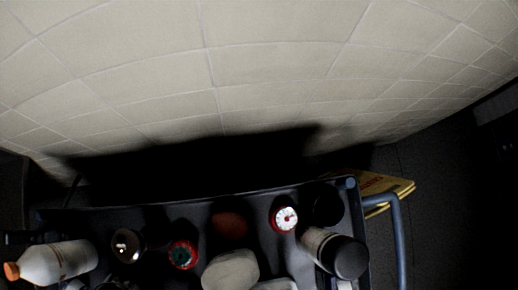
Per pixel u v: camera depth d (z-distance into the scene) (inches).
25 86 7.79
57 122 13.33
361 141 42.85
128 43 8.59
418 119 31.76
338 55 12.70
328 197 17.05
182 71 12.03
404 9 8.13
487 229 48.14
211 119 20.03
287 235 17.12
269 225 17.25
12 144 13.43
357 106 22.24
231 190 47.22
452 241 46.60
